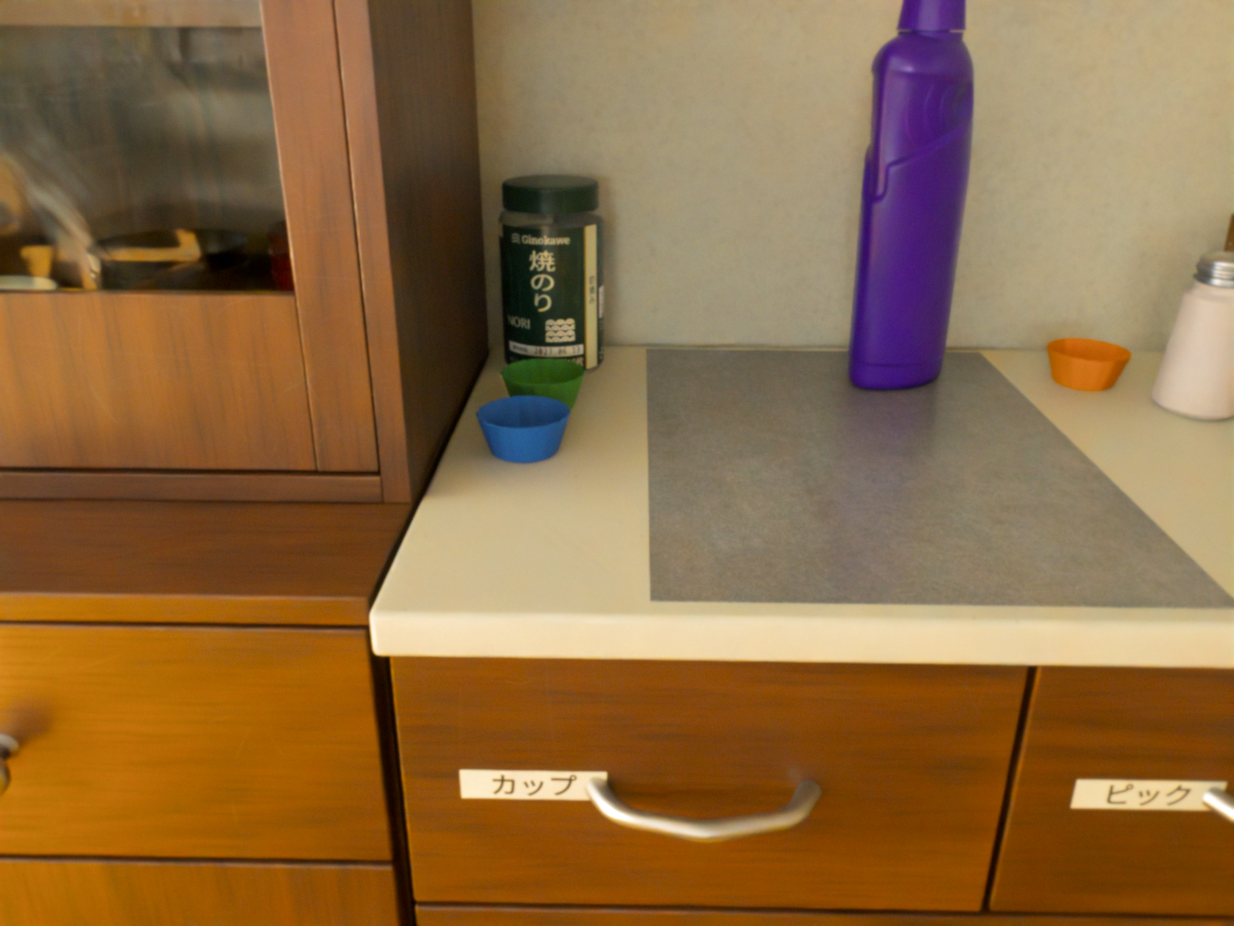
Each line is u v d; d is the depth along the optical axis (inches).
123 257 30.48
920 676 19.14
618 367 31.24
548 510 22.05
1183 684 19.11
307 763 20.22
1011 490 23.02
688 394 28.87
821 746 19.83
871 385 29.13
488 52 30.24
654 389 29.25
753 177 31.55
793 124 30.91
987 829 20.59
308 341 20.91
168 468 22.18
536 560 19.99
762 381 29.95
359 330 20.79
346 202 19.77
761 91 30.55
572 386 27.06
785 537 20.85
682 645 18.30
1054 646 18.17
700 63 30.26
